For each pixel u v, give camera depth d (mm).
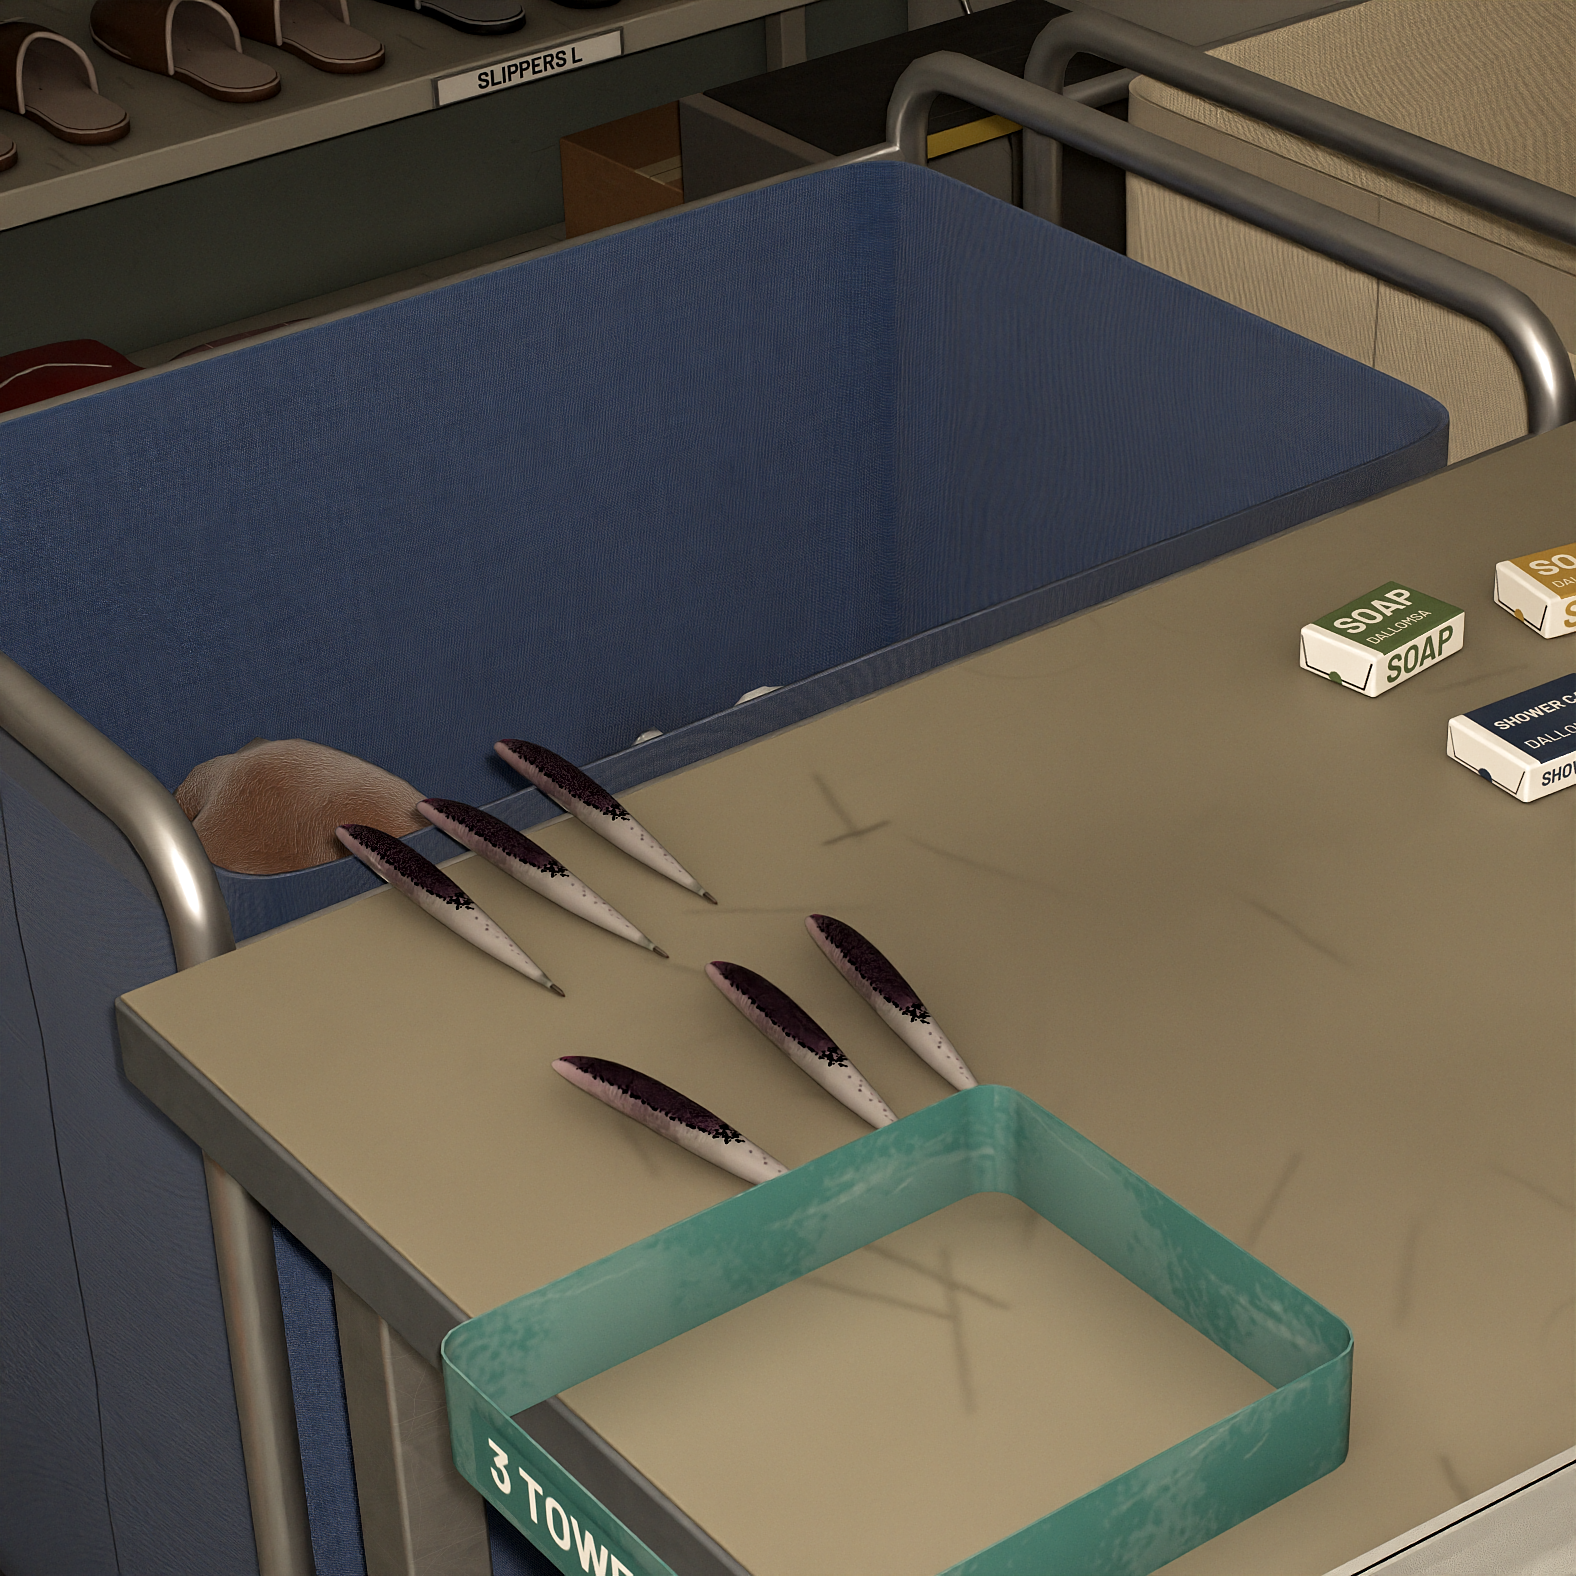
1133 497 2233
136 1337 1922
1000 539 2359
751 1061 1450
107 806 1593
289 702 2208
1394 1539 1161
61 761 1621
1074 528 2293
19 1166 1985
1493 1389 1273
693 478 2324
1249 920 1521
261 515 2152
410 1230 1368
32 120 3311
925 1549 1216
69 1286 1985
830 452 2387
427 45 3442
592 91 4044
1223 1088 1424
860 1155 1331
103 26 3442
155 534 2115
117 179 3233
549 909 1546
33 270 3734
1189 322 2138
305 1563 1746
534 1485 1204
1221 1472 1205
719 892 1553
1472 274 1982
